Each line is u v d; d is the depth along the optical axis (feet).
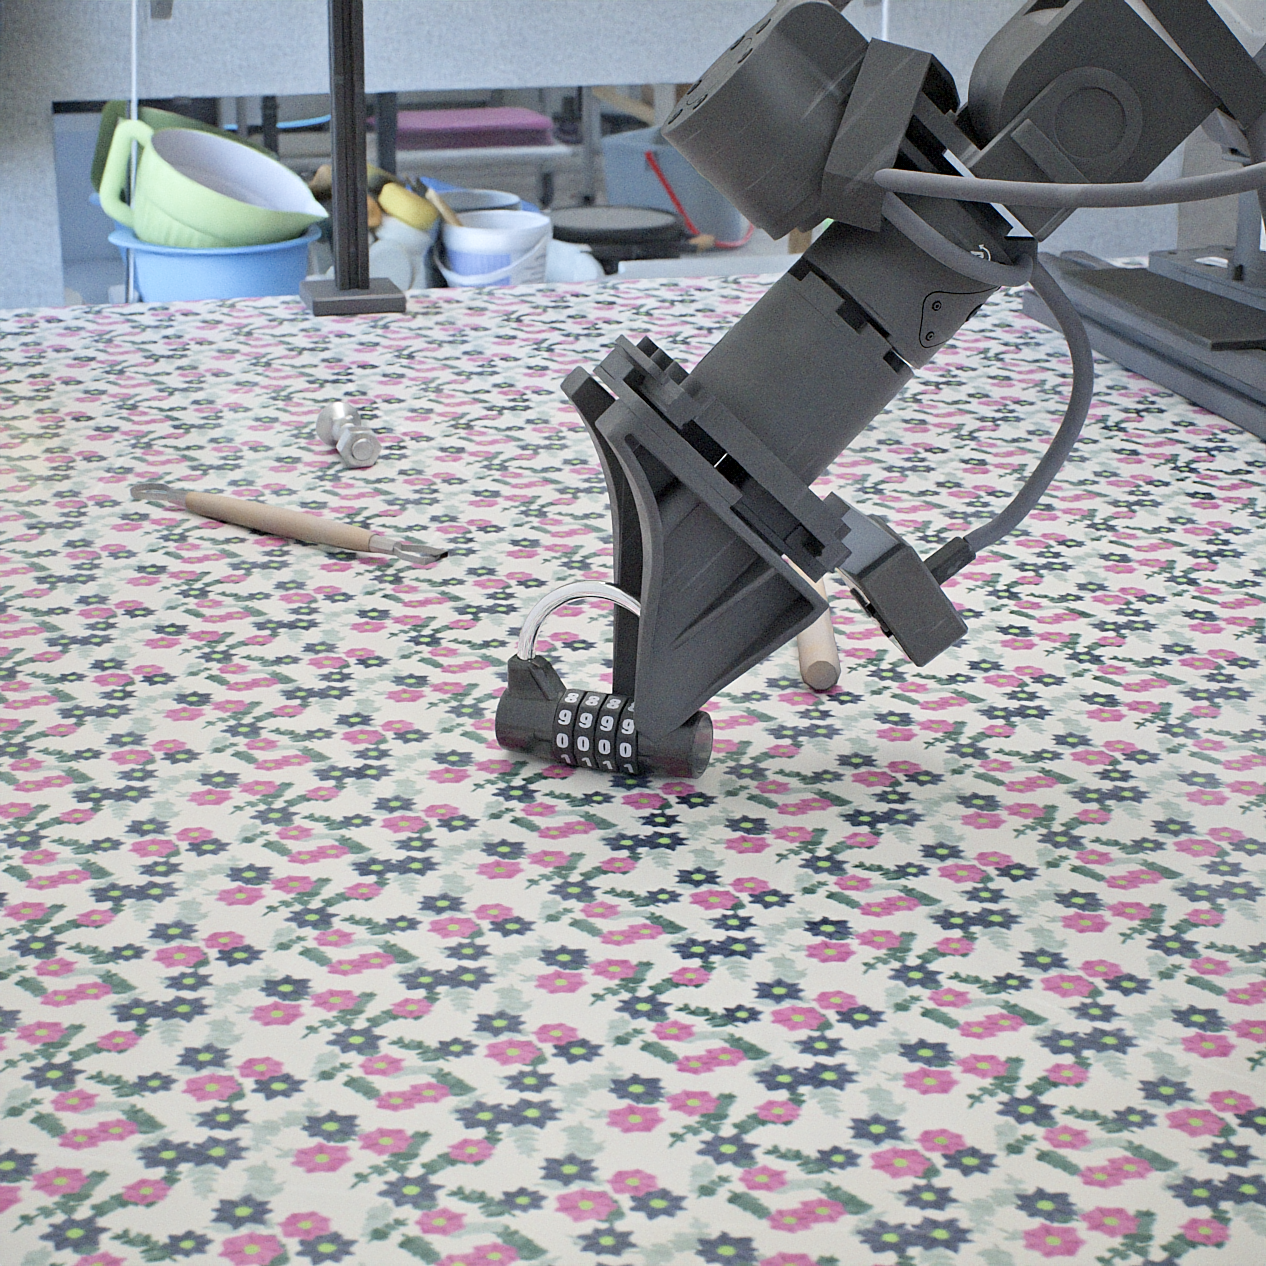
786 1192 2.219
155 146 9.798
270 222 9.569
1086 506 4.186
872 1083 2.399
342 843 2.905
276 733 3.219
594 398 3.020
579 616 3.650
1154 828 2.961
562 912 2.741
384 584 3.780
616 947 2.663
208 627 3.594
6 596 3.715
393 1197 2.207
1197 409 4.791
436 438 4.553
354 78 5.407
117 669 3.432
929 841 2.922
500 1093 2.377
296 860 2.860
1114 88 2.807
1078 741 3.214
